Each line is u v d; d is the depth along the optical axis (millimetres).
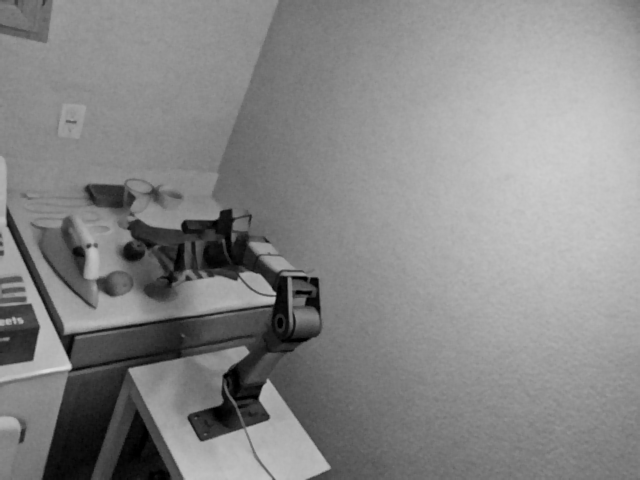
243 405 1188
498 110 1204
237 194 1955
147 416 1168
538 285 1169
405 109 1388
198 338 1610
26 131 1523
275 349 1036
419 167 1370
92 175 1714
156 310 1418
